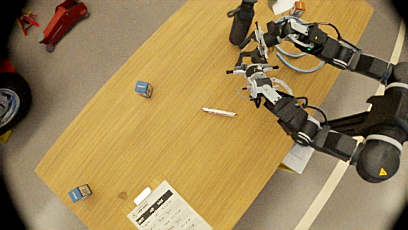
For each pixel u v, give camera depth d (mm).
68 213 1467
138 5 1840
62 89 1657
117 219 704
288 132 598
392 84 505
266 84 531
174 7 1848
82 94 1656
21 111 1512
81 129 761
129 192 725
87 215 701
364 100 1750
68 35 1758
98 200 714
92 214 702
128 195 723
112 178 732
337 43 600
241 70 627
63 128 1595
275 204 1551
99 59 1722
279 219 1529
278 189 1574
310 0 920
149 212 711
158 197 722
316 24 589
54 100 1636
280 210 1543
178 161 754
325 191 1583
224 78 823
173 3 1856
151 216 708
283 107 528
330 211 1552
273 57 850
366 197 1582
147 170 743
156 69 819
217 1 893
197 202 729
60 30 1681
